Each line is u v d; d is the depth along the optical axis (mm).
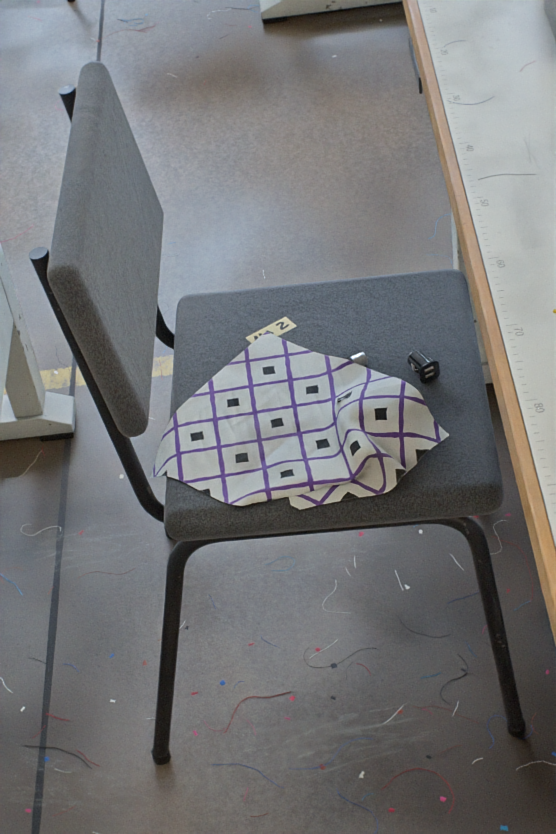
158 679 1800
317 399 1692
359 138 2915
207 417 1691
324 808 1816
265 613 2054
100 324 1404
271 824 1809
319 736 1894
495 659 1769
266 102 3055
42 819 1852
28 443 2369
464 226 1414
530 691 1908
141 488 1605
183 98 3105
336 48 3186
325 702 1932
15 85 3226
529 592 2028
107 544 2186
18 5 3506
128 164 1640
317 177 2832
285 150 2914
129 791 1867
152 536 2187
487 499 1564
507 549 2089
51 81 3222
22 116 3126
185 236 2739
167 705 1814
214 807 1835
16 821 1854
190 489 1610
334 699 1933
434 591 2048
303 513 1576
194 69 3189
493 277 1352
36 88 3206
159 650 2028
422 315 1783
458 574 2066
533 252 1372
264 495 1576
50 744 1934
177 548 1643
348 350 1751
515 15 1700
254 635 2028
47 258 1393
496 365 1264
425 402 1669
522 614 2001
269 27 3288
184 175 2890
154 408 2396
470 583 2051
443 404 1663
